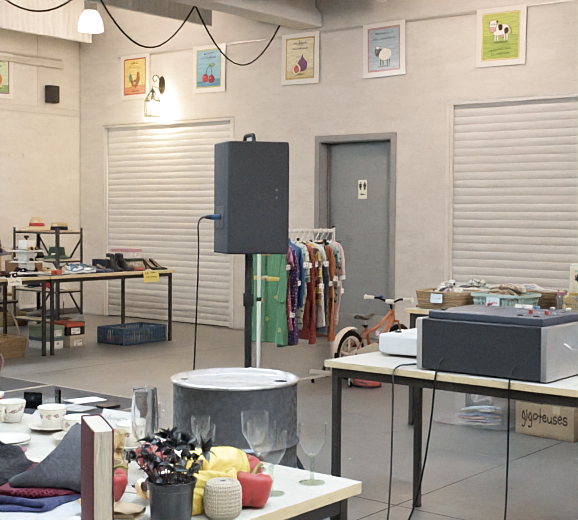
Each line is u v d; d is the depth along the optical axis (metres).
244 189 4.828
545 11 9.685
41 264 10.354
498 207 10.074
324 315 7.848
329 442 6.179
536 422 6.379
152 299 13.122
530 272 9.882
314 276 7.719
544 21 9.694
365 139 10.978
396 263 10.788
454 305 6.544
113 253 11.255
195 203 12.627
